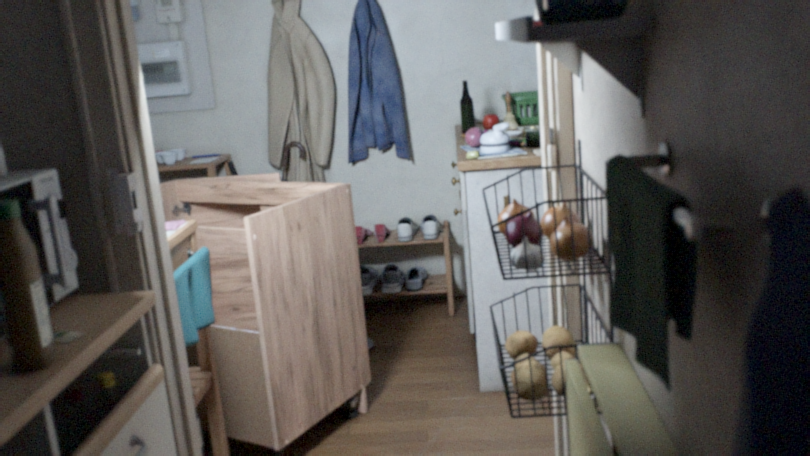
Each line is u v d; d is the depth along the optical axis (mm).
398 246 3951
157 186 1665
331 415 2827
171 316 1695
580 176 1452
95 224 1612
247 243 2272
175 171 3924
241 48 3768
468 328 3541
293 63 3675
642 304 702
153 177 1647
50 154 1583
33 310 1191
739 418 477
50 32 1527
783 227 448
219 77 3805
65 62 1538
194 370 2183
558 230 1273
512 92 3747
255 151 3879
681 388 863
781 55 541
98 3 1496
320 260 2550
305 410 2517
